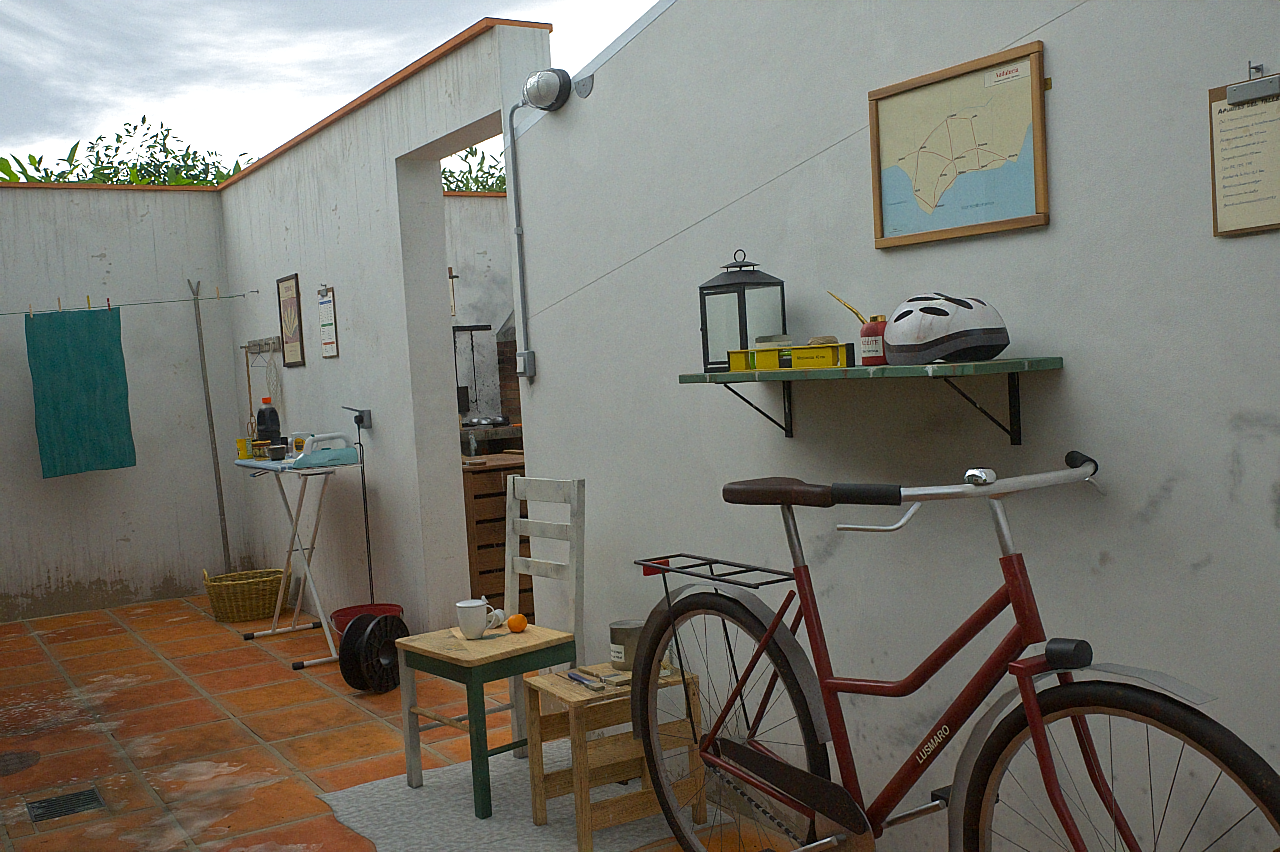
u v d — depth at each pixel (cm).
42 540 701.2
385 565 558.6
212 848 336.0
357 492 582.7
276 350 676.4
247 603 650.7
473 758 345.3
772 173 303.1
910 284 266.6
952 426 259.8
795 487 250.4
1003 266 244.7
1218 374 207.8
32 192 695.2
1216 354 207.8
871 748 289.8
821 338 277.3
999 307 246.4
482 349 841.6
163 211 732.0
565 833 330.9
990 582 254.4
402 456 529.5
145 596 730.7
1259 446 202.8
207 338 746.5
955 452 259.7
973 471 196.6
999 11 240.3
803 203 294.2
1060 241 232.7
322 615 558.1
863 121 274.7
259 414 590.1
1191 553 214.9
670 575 357.5
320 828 345.9
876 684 236.2
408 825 343.7
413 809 356.1
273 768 402.1
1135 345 220.9
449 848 325.4
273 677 526.2
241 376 743.3
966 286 253.3
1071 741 240.3
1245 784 173.2
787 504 252.7
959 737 265.5
